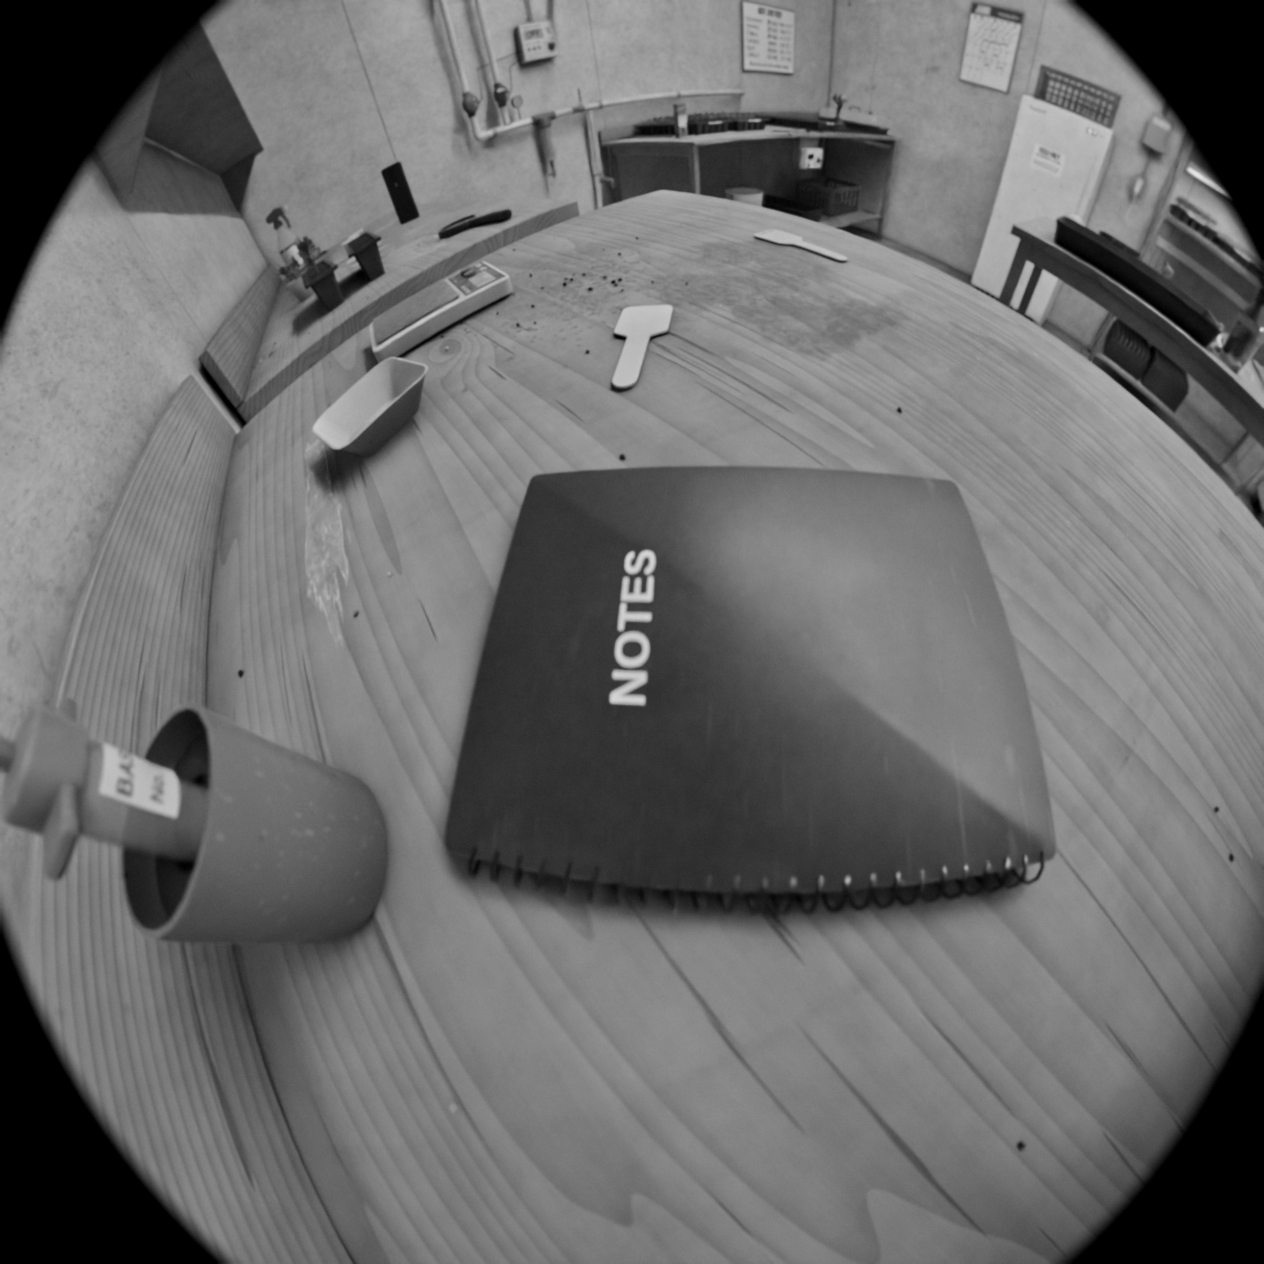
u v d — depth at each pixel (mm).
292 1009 100
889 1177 64
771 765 117
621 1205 71
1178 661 111
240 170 707
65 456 110
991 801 100
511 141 1414
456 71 1035
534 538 167
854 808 108
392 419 237
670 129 1532
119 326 177
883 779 110
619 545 160
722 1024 96
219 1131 53
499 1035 98
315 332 460
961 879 102
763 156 2231
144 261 228
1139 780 97
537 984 106
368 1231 61
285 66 617
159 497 180
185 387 252
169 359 265
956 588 134
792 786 113
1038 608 137
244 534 236
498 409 239
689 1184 73
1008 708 111
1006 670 117
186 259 354
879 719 118
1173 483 158
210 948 97
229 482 288
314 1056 92
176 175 349
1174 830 83
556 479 182
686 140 1352
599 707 132
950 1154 63
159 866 66
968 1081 73
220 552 234
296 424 303
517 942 112
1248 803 72
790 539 152
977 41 1023
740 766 118
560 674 138
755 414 206
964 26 1008
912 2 1097
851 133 1695
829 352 231
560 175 1681
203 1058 66
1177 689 106
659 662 136
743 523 158
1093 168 886
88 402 134
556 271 354
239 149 586
